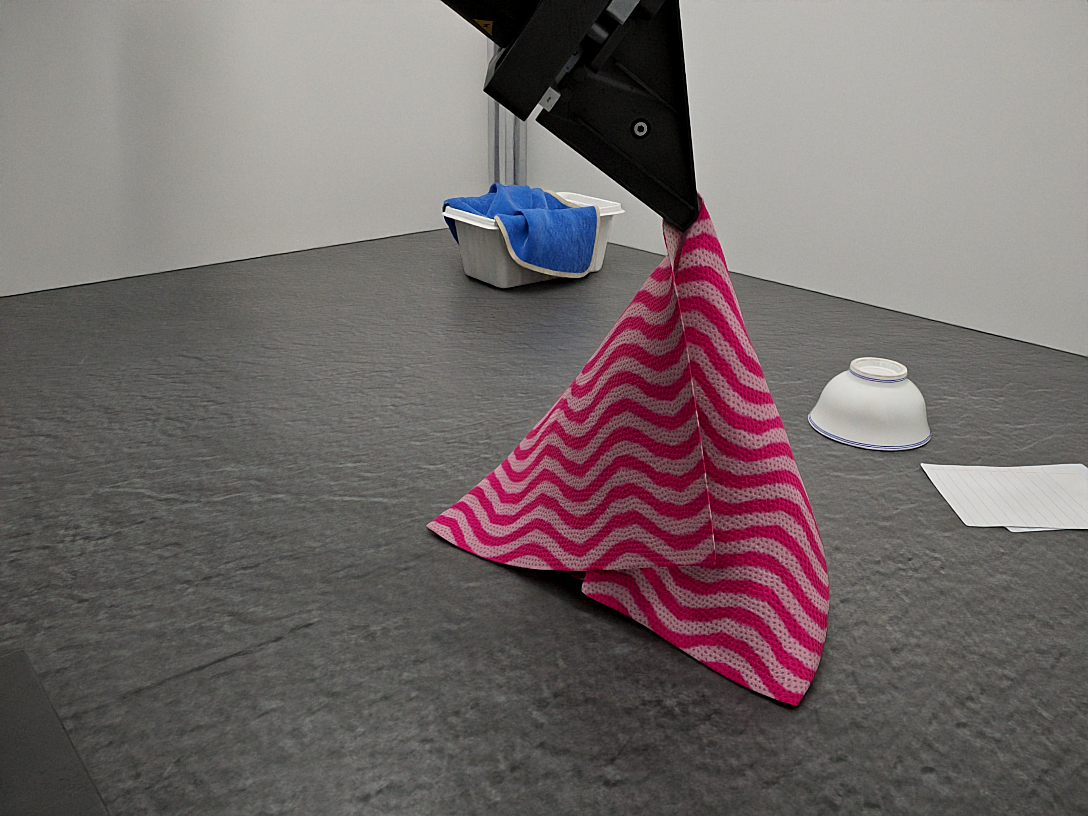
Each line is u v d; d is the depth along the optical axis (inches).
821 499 20.70
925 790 12.71
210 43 37.70
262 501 20.26
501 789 12.62
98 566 17.72
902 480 21.65
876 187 34.43
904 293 34.67
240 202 40.69
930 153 32.54
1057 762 13.23
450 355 29.63
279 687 14.52
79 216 36.32
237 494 20.55
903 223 33.98
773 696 14.30
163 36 36.38
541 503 17.76
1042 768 13.12
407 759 13.12
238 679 14.69
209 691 14.41
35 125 34.29
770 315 34.39
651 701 14.33
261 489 20.79
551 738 13.55
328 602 16.71
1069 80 28.61
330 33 41.12
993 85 30.34
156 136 37.38
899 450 23.18
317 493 20.65
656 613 15.85
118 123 36.24
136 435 23.46
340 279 38.55
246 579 17.37
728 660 14.91
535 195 40.43
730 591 15.09
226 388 26.63
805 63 35.34
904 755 13.32
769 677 14.47
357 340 30.94
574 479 16.93
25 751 10.78
